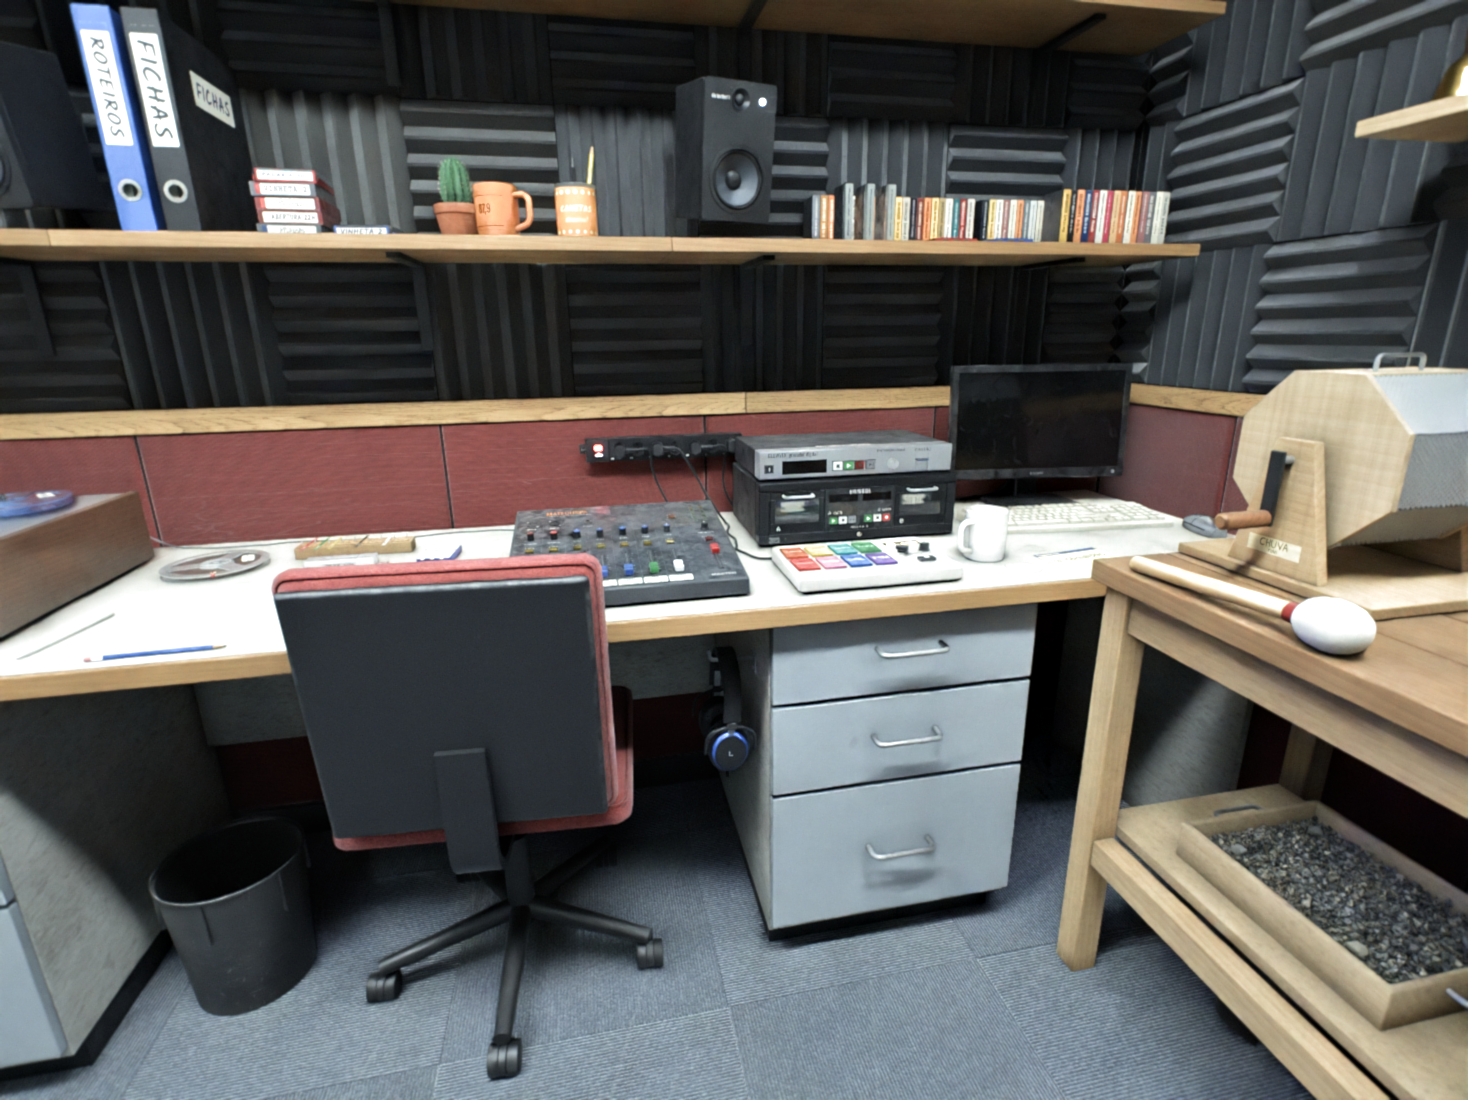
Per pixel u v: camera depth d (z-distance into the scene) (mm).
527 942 1478
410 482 1641
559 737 1055
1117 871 1251
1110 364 1740
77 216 1397
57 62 1240
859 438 1621
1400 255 1257
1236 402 1563
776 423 1778
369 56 1418
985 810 1418
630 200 1598
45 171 1219
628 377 1690
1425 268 1220
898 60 1618
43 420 1458
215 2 1358
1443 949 1019
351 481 1614
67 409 1485
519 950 1334
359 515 1637
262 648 1046
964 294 1800
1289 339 1455
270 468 1573
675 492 1773
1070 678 2076
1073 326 1889
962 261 1644
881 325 1792
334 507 1622
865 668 1273
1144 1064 1218
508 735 1042
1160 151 1747
